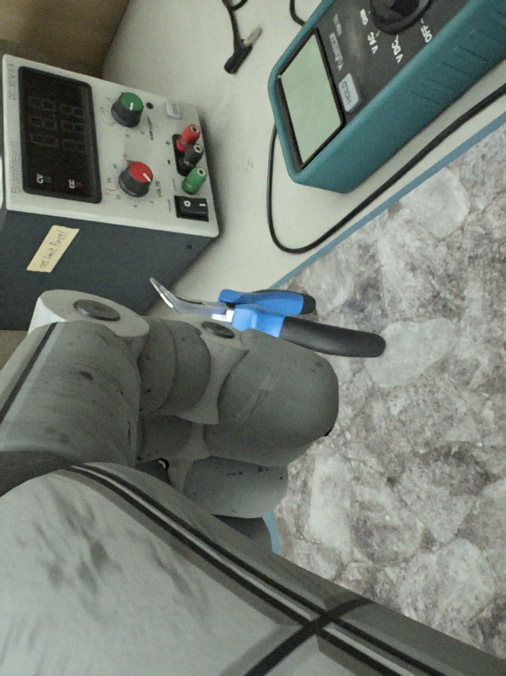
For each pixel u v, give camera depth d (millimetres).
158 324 87
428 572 272
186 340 88
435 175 275
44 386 53
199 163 468
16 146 383
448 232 268
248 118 436
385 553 296
